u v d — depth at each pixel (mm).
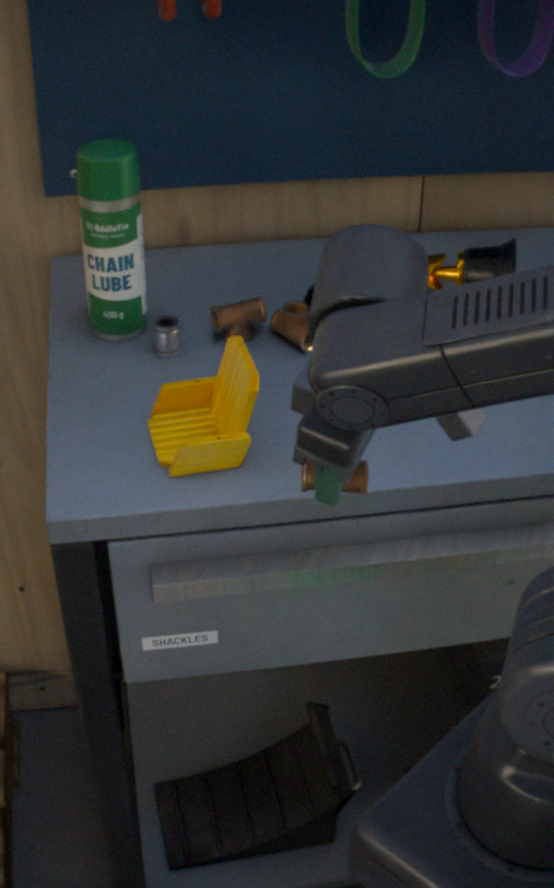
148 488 977
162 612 1030
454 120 1311
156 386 1107
